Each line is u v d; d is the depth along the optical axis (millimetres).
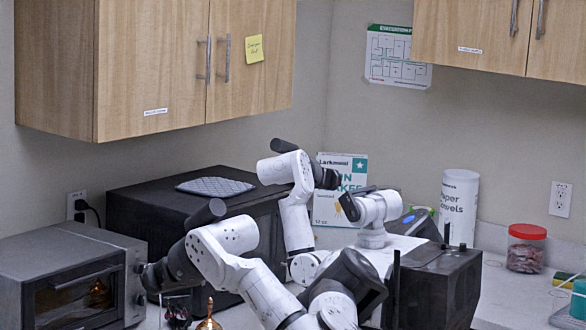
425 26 3222
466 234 3440
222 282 1718
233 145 3477
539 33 2957
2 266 2438
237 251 1778
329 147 3910
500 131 3472
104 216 3044
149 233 2842
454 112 3566
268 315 1668
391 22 3664
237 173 3209
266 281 1698
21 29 2638
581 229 3351
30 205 2808
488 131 3499
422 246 2146
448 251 2119
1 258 2493
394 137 3729
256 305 1688
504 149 3473
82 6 2488
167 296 2837
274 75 3061
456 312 2027
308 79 3762
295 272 2407
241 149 3516
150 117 2664
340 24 3796
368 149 3805
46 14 2571
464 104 3538
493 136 3491
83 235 2704
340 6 3784
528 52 3037
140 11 2566
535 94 3377
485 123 3501
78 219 2928
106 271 2500
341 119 3858
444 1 3169
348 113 3834
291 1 3063
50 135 2820
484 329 2918
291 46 3103
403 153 3716
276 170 2475
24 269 2426
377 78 3733
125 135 2602
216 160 3418
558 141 3353
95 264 2527
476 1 3104
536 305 3048
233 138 3470
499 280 3249
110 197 2916
